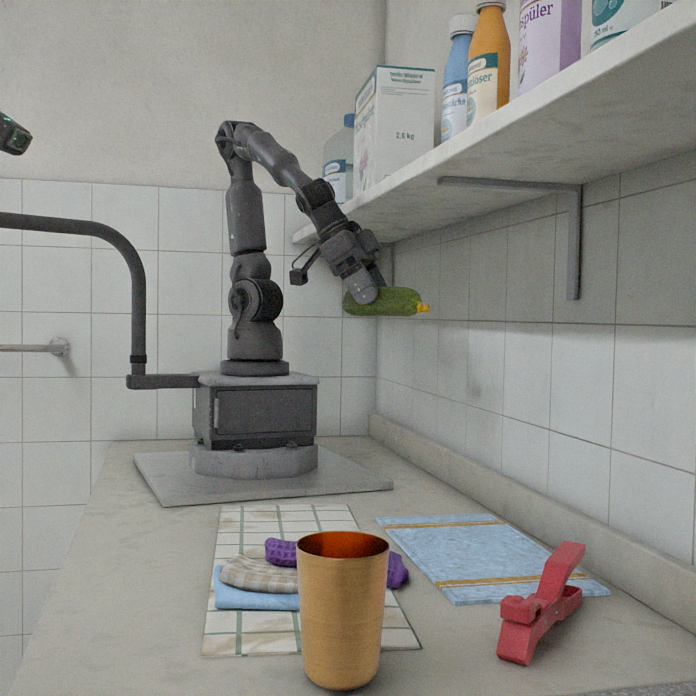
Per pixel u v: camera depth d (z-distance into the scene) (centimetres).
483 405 127.3
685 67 51.4
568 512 96.1
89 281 174.7
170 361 179.9
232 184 140.7
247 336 136.8
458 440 138.0
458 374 138.2
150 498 123.1
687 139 71.6
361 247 117.7
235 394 133.1
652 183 83.4
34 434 173.5
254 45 181.7
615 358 90.0
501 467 120.3
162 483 127.3
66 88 172.3
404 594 82.6
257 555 94.2
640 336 85.3
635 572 82.3
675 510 79.3
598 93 57.6
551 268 105.1
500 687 62.2
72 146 173.2
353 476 135.7
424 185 99.3
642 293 85.0
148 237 177.3
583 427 96.8
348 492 129.1
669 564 76.8
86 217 173.9
